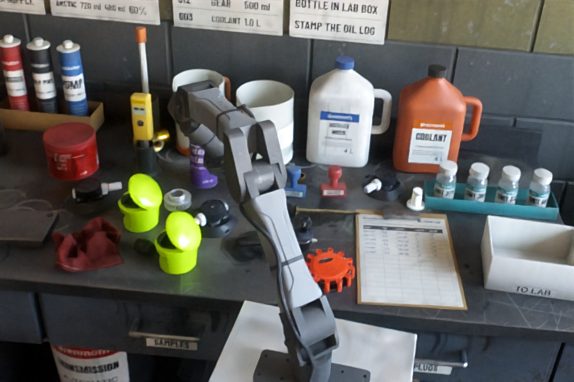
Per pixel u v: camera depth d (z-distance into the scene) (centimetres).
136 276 131.1
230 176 109.2
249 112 115.9
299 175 155.9
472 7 168.0
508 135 181.8
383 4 168.4
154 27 175.8
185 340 129.4
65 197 152.1
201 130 128.1
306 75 180.2
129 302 130.8
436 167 170.5
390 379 112.3
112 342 136.9
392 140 184.7
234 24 173.4
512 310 130.4
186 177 162.8
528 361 132.7
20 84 173.0
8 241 135.3
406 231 149.4
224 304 128.2
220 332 133.6
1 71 185.4
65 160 155.0
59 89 182.7
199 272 133.4
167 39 177.6
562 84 177.2
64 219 145.1
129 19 174.4
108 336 136.1
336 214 153.9
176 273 132.2
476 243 148.2
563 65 174.4
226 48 177.6
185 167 166.7
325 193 159.2
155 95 177.0
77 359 168.0
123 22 175.6
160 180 160.9
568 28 169.2
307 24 172.2
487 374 135.3
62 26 177.1
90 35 178.0
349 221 151.9
